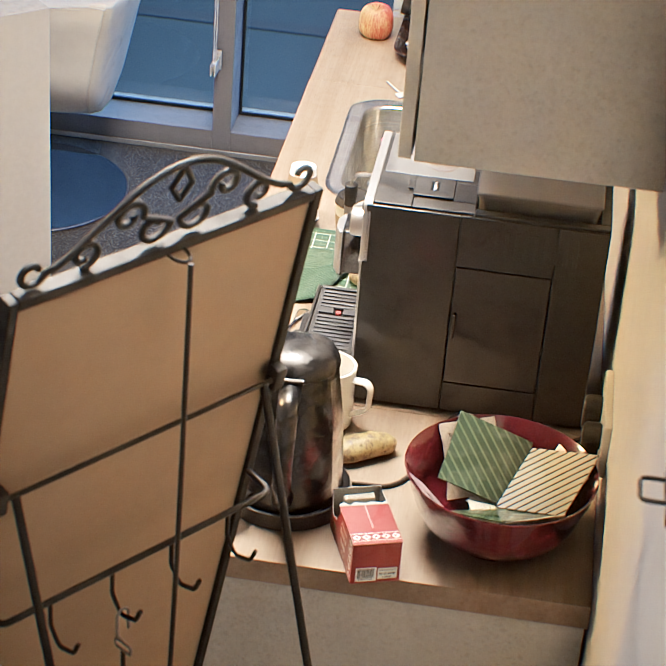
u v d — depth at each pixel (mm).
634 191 2786
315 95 3838
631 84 2128
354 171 3691
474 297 2752
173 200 5416
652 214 2354
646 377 2109
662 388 1891
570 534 2621
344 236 2842
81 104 4988
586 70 2127
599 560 2480
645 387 2105
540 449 2625
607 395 2636
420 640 2559
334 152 3616
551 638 2527
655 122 2146
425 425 2829
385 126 3829
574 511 2574
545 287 2728
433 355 2809
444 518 2468
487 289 2742
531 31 2114
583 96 2143
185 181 5525
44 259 4603
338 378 2540
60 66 4871
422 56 2155
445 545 2579
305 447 2532
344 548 2513
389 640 2566
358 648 2581
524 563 2557
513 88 2150
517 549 2472
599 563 2473
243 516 2590
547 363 2789
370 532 2484
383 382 2844
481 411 2845
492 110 2167
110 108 5739
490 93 2157
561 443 2623
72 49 4838
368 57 4029
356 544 2460
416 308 2774
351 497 2557
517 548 2470
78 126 5715
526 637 2532
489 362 2802
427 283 2751
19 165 4436
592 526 2641
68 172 5495
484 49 2132
